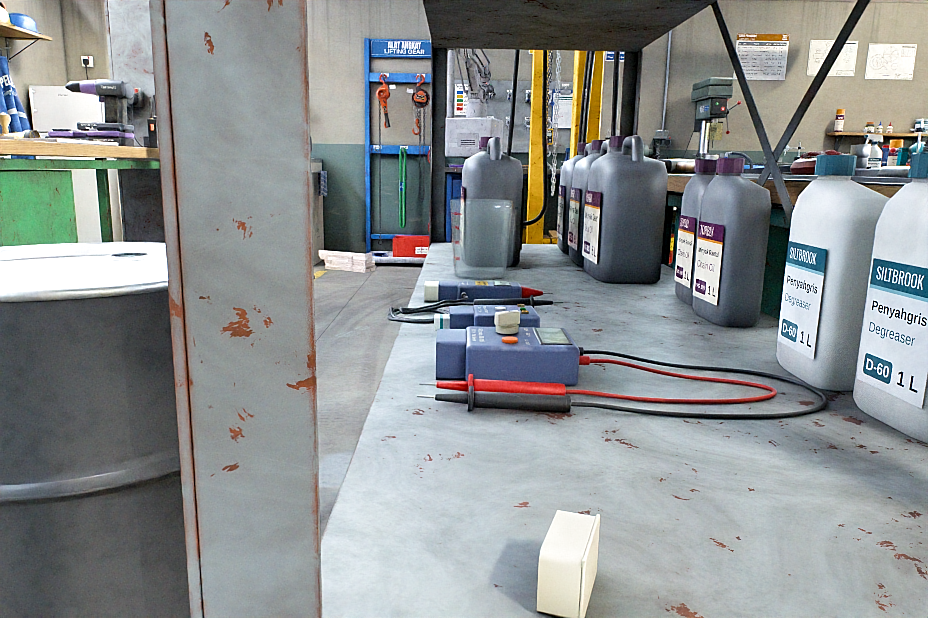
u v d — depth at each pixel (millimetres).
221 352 199
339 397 2694
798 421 605
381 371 3042
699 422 598
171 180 189
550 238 6084
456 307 893
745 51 6234
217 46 182
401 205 6346
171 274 195
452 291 1099
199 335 198
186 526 210
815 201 703
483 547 396
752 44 6222
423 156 6234
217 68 184
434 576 367
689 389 687
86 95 5677
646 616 337
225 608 216
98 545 823
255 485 207
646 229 1286
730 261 945
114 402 804
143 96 3345
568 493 463
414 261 6148
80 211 5867
